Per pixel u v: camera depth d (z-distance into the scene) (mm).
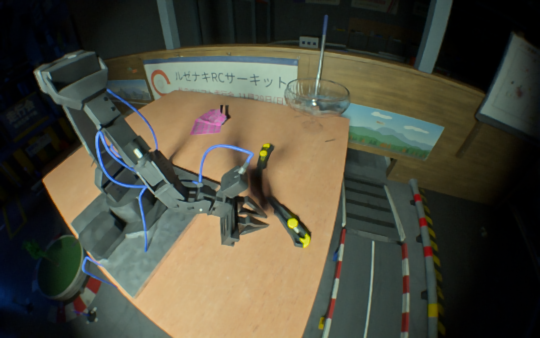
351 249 938
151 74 1742
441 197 1336
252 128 844
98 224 395
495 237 922
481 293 662
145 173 298
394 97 1109
